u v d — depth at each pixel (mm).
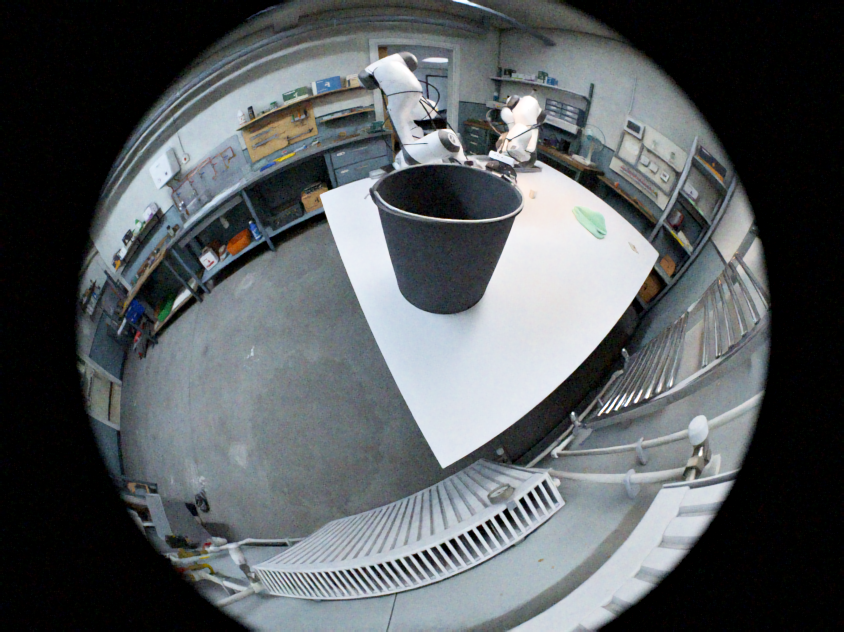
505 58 1081
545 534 248
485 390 424
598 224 750
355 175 1800
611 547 91
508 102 595
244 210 1724
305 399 1168
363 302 543
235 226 1784
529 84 1231
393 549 273
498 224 299
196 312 1572
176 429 865
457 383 434
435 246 327
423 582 200
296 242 1986
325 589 174
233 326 1454
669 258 1003
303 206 2046
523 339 480
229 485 768
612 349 1275
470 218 527
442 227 292
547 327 495
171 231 1049
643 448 212
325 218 2192
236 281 1756
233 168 1238
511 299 540
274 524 696
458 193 484
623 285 580
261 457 938
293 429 1063
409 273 419
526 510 330
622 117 649
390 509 624
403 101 392
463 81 1494
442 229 295
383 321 513
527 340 479
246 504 725
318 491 878
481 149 2167
